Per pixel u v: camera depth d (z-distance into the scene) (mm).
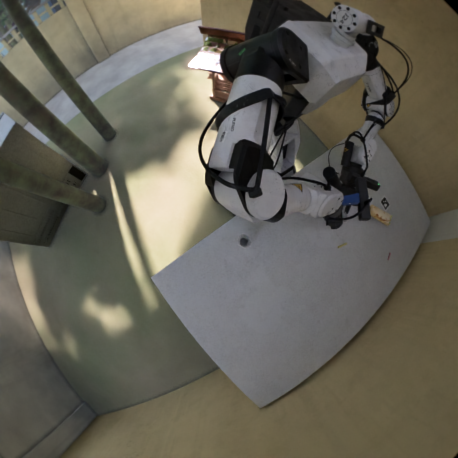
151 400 1276
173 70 1811
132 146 1638
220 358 704
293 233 779
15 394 546
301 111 449
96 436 790
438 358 249
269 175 256
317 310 730
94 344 1365
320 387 601
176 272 758
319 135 1618
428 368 260
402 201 804
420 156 765
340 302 733
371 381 435
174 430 755
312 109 455
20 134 699
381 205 799
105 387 1292
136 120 1688
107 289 1445
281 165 780
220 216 1532
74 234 1516
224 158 256
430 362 271
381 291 735
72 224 1530
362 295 735
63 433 657
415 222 786
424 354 322
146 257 1486
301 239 775
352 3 344
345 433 301
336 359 697
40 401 758
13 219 942
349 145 522
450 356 204
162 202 1551
